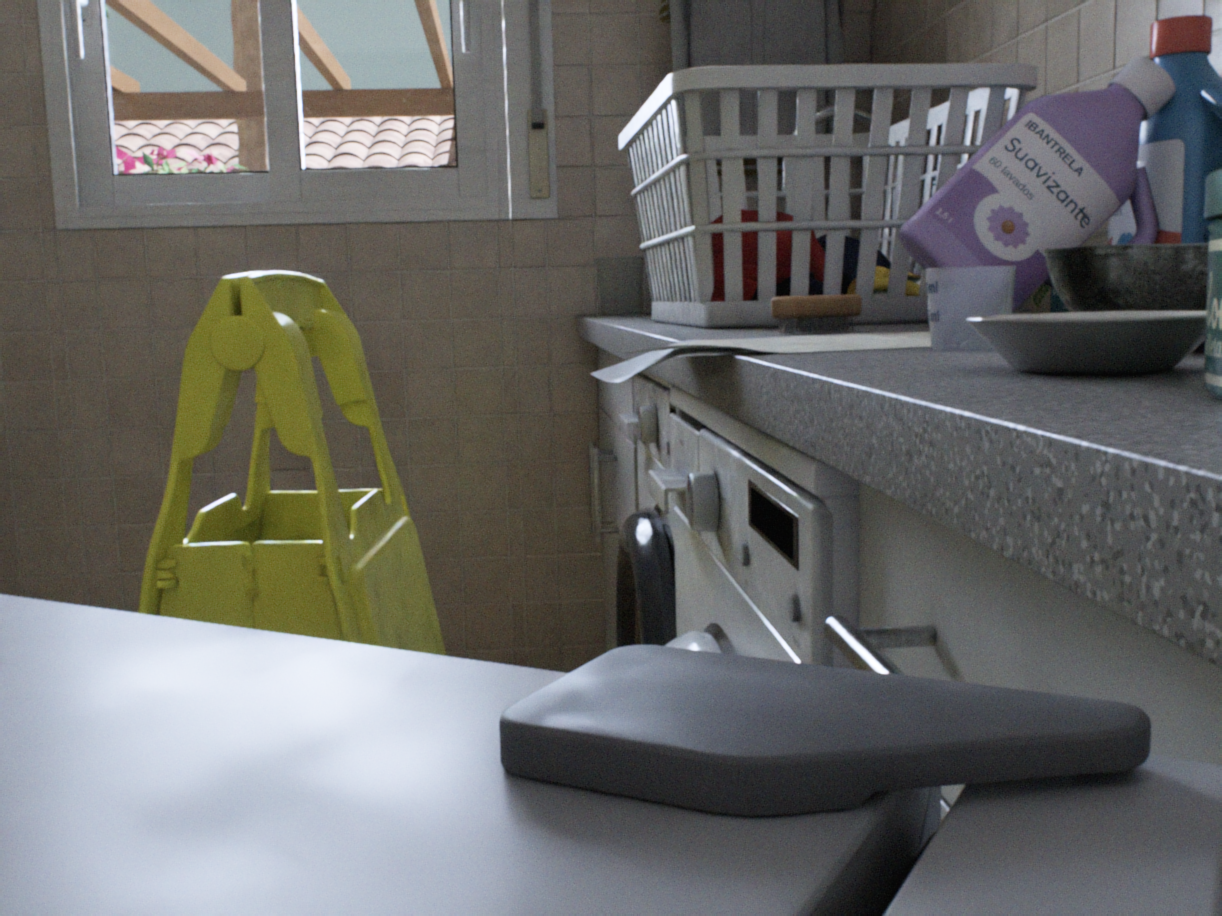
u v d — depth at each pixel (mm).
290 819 203
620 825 198
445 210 2513
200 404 712
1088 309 860
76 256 2471
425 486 2586
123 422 2520
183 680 281
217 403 713
